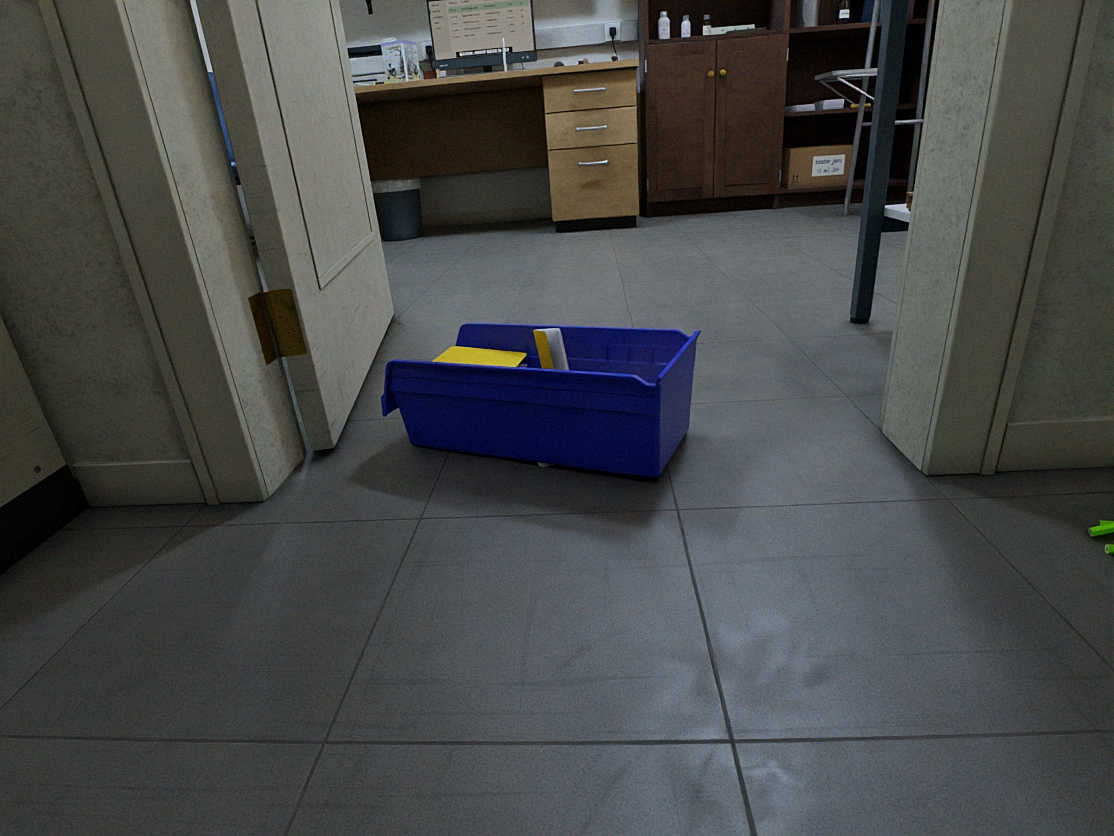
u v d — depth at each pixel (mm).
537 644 587
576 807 439
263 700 549
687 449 920
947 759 447
